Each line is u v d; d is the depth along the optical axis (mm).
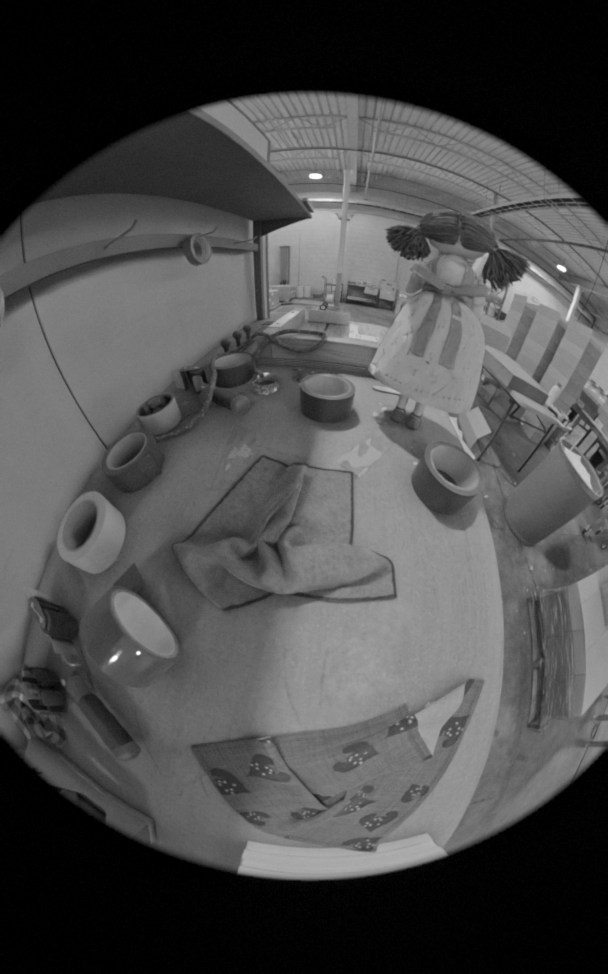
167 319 407
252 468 317
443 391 274
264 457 331
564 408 1430
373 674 168
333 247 4979
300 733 126
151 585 209
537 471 1028
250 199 256
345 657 181
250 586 221
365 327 810
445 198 1934
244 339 644
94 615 107
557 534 1189
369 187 2292
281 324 555
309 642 190
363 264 5391
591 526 1039
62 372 190
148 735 92
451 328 213
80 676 98
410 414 407
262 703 147
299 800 60
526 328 1641
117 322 266
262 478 306
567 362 1121
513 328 1806
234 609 206
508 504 1299
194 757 89
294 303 5733
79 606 168
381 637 193
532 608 853
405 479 320
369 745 105
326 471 320
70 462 257
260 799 60
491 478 1537
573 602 528
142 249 183
